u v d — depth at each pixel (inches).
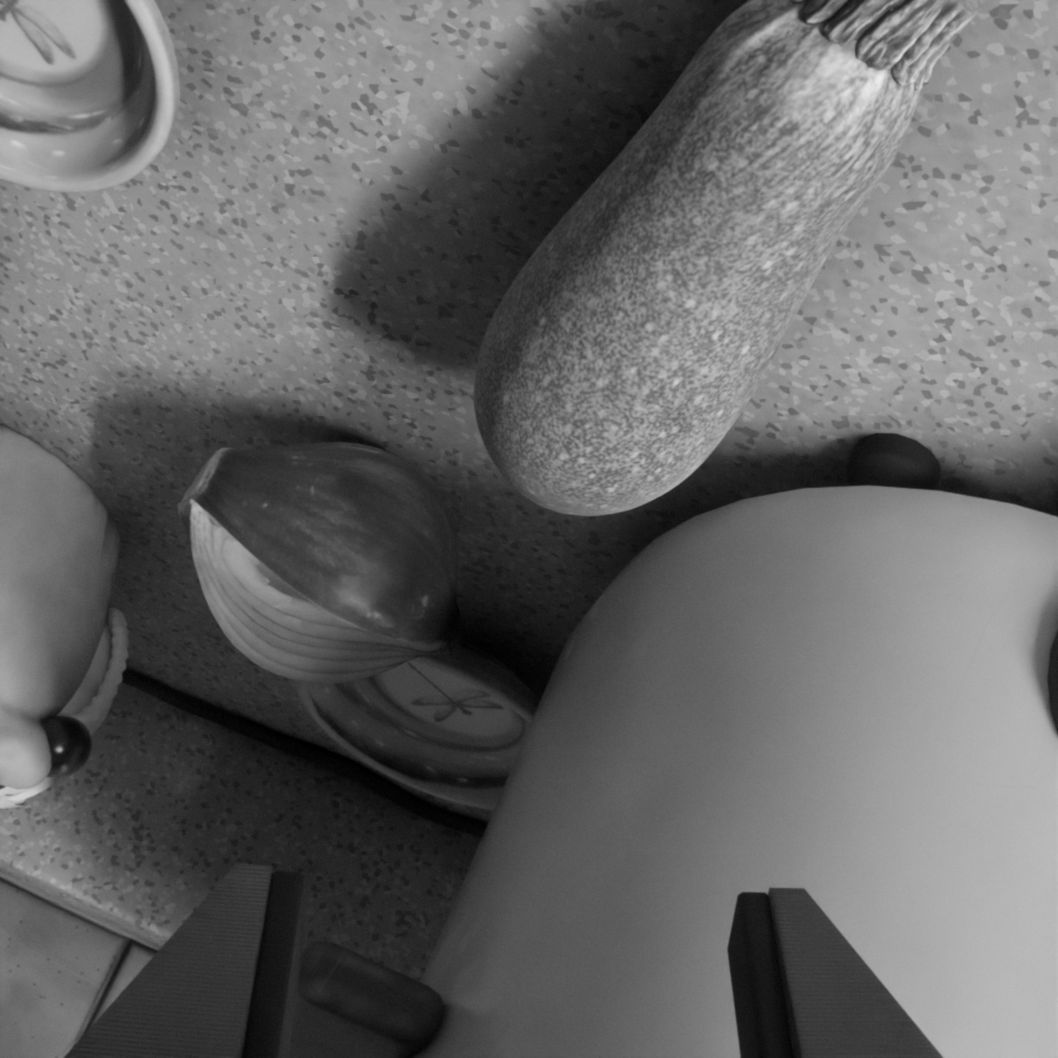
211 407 19.23
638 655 15.43
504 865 15.07
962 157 12.62
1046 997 12.02
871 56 10.78
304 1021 14.52
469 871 16.68
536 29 13.16
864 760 13.27
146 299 18.00
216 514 17.26
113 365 19.27
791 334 14.91
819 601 14.43
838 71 10.84
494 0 13.06
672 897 13.11
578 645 16.99
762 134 11.18
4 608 19.93
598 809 14.31
